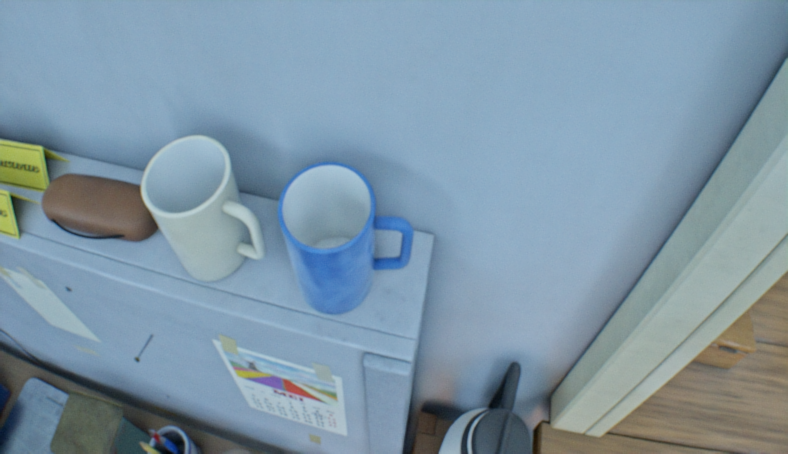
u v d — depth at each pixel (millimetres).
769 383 691
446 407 834
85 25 379
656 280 408
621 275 460
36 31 395
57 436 655
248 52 366
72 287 496
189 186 444
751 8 251
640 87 310
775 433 646
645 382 503
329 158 434
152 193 395
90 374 829
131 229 437
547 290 506
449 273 524
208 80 396
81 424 668
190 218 369
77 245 459
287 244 370
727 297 371
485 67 330
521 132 363
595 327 539
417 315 430
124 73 412
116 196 450
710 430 654
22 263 489
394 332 420
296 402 581
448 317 595
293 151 438
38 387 804
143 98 430
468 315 581
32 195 493
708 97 300
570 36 297
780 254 316
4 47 419
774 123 265
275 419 677
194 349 532
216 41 364
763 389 686
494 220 444
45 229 469
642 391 521
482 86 342
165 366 624
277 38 351
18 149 477
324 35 340
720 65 282
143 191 376
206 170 439
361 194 403
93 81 428
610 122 336
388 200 458
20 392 796
